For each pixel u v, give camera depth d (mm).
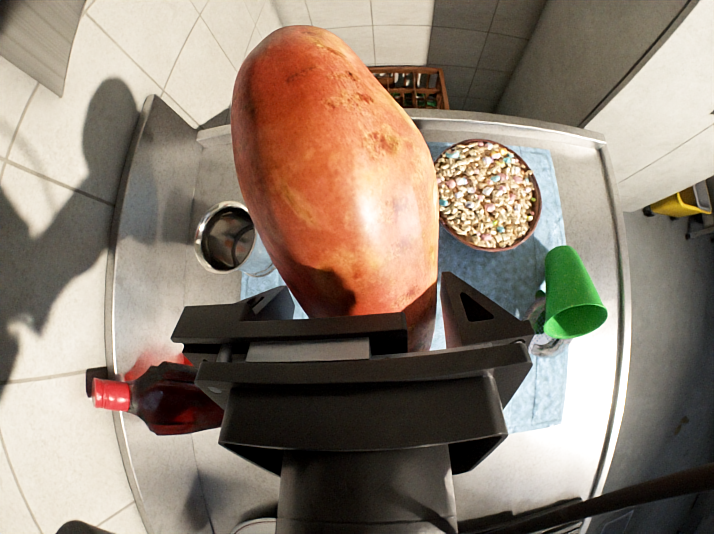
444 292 142
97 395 204
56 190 183
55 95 147
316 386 79
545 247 374
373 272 106
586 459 329
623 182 822
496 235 318
